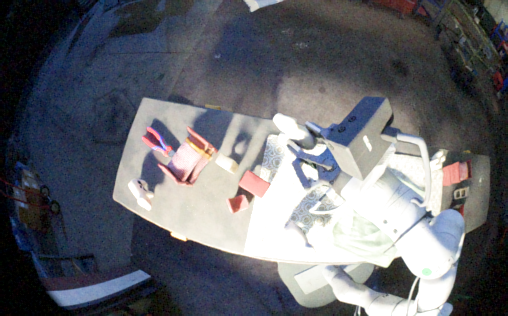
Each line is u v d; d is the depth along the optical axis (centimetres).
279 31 169.4
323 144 48.5
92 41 201.6
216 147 49.2
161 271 86.5
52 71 195.2
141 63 162.9
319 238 38.2
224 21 179.5
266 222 40.7
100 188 110.8
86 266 70.4
